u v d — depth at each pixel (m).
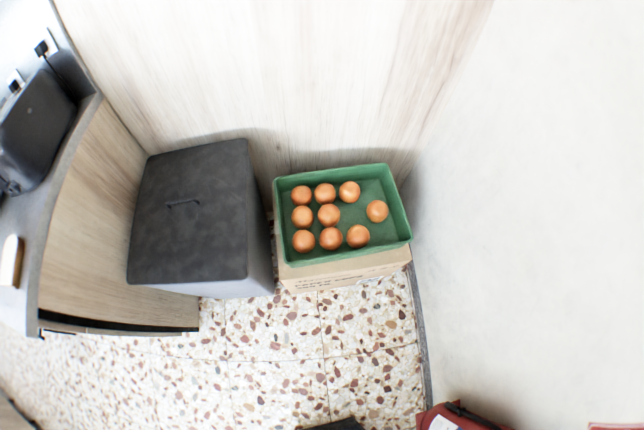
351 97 0.656
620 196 0.182
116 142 0.553
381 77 0.593
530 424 0.288
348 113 0.714
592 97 0.202
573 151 0.277
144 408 0.788
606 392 0.128
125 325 0.521
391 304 1.100
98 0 0.226
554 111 0.302
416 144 0.875
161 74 0.478
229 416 0.840
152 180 0.630
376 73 0.580
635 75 0.092
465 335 0.660
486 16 0.384
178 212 0.589
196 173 0.641
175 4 0.325
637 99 0.106
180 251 0.546
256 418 0.848
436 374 0.826
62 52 0.271
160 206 0.595
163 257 0.536
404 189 1.150
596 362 0.183
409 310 1.087
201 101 0.593
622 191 0.177
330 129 0.774
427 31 0.455
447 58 0.524
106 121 0.494
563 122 0.286
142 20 0.328
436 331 0.862
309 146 0.842
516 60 0.359
